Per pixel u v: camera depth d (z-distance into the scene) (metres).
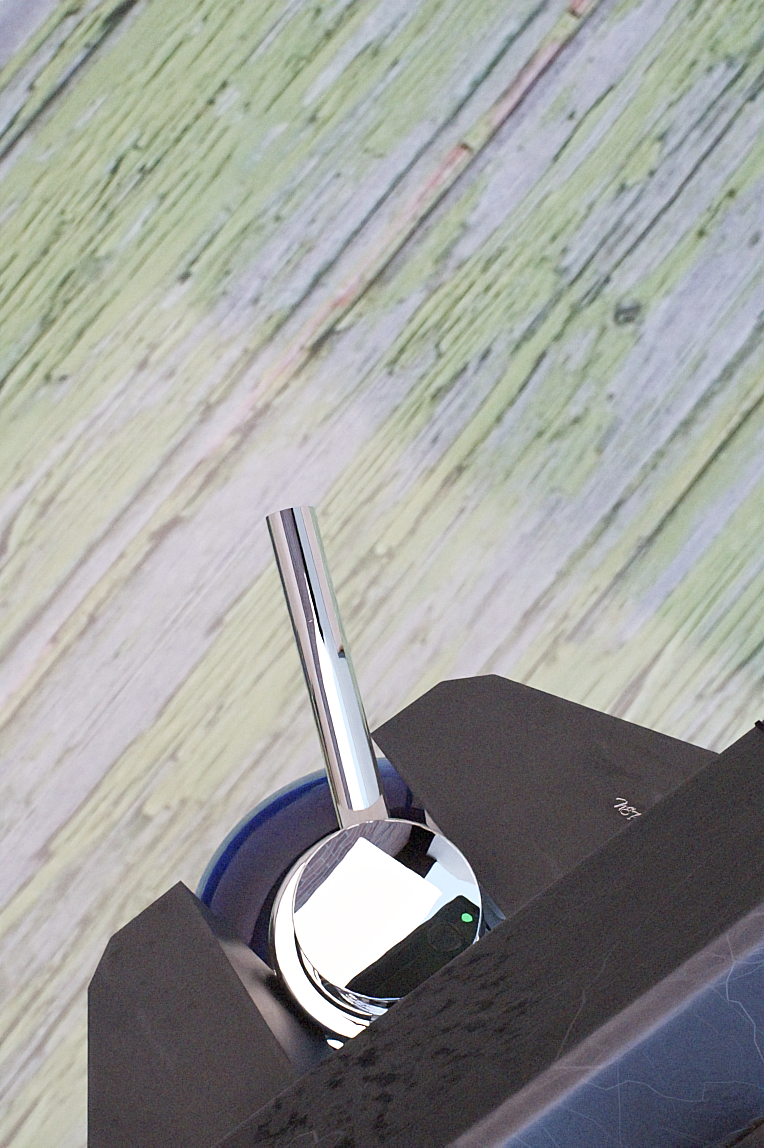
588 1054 0.214
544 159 0.542
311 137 0.543
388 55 0.545
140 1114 0.339
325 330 0.537
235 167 0.542
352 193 0.541
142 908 0.519
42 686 0.526
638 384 0.534
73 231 0.540
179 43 0.546
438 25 0.546
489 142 0.542
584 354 0.535
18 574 0.529
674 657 0.526
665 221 0.540
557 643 0.526
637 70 0.544
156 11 0.547
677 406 0.534
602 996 0.217
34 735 0.524
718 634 0.526
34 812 0.522
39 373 0.536
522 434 0.533
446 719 0.356
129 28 0.547
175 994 0.349
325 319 0.537
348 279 0.538
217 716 0.525
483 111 0.543
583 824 0.333
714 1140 0.216
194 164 0.542
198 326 0.537
